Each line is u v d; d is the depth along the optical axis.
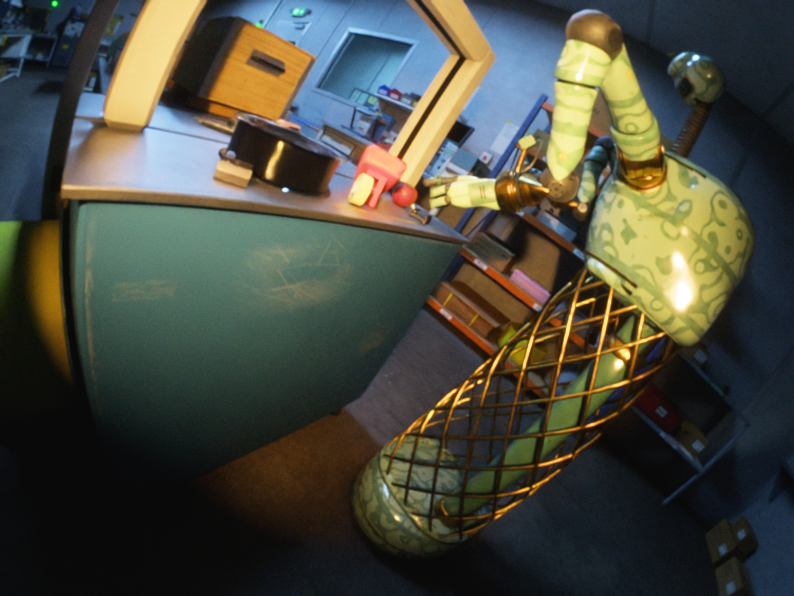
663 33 1.407
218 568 0.501
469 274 2.754
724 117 1.495
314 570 0.627
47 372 0.264
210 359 0.424
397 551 0.727
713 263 0.388
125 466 0.373
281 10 3.707
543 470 1.486
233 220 0.319
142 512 0.492
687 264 0.410
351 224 0.489
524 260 2.512
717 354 1.784
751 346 1.617
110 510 0.436
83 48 0.250
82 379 0.308
